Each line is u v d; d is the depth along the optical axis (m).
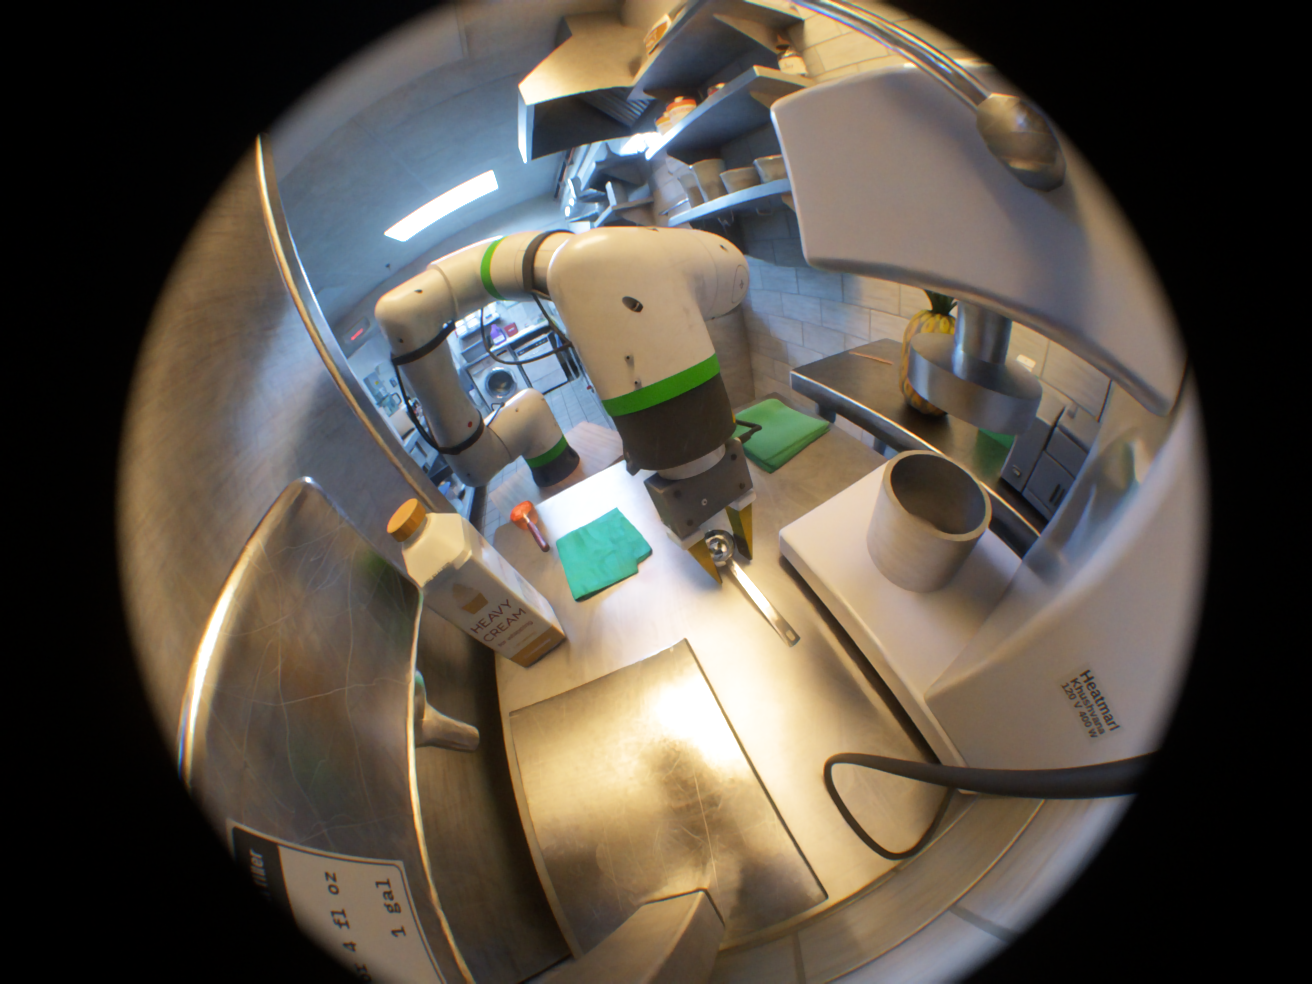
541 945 0.085
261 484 0.114
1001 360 0.098
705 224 0.823
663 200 1.120
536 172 1.848
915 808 0.129
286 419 0.152
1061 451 0.151
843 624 0.260
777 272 0.870
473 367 3.258
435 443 0.547
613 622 0.361
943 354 0.124
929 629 0.199
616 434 0.932
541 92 0.336
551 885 0.150
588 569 0.416
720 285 0.229
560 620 0.382
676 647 0.299
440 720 0.090
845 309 0.716
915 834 0.111
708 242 0.211
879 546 0.245
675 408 0.213
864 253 0.083
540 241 0.297
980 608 0.186
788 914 0.093
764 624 0.309
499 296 0.391
